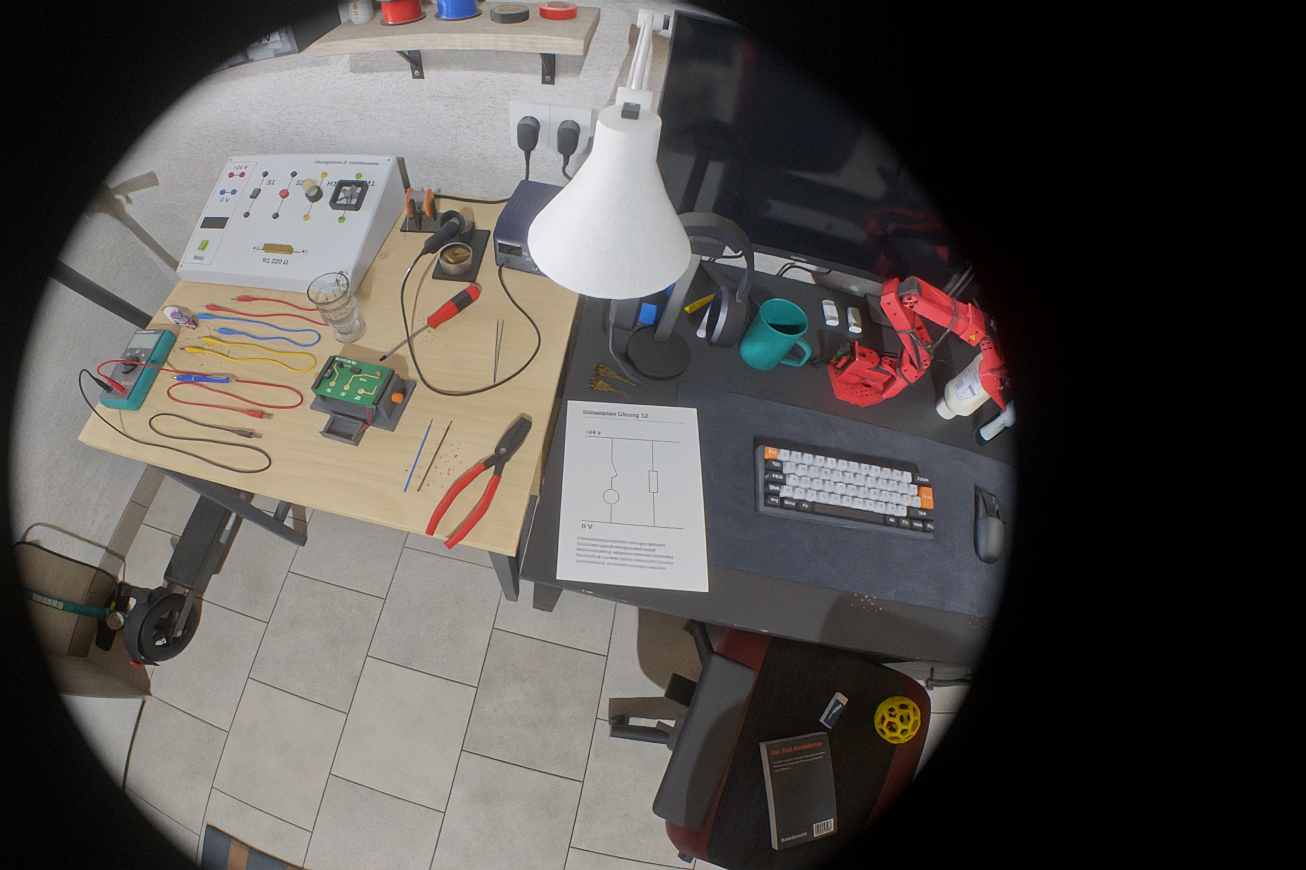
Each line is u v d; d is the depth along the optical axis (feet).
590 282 1.120
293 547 4.612
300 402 2.195
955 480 2.099
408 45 1.619
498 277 2.417
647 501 2.125
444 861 3.426
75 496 3.891
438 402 2.175
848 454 2.186
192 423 2.189
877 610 1.874
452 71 2.142
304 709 3.965
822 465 2.055
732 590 1.951
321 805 3.622
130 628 3.562
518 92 2.187
